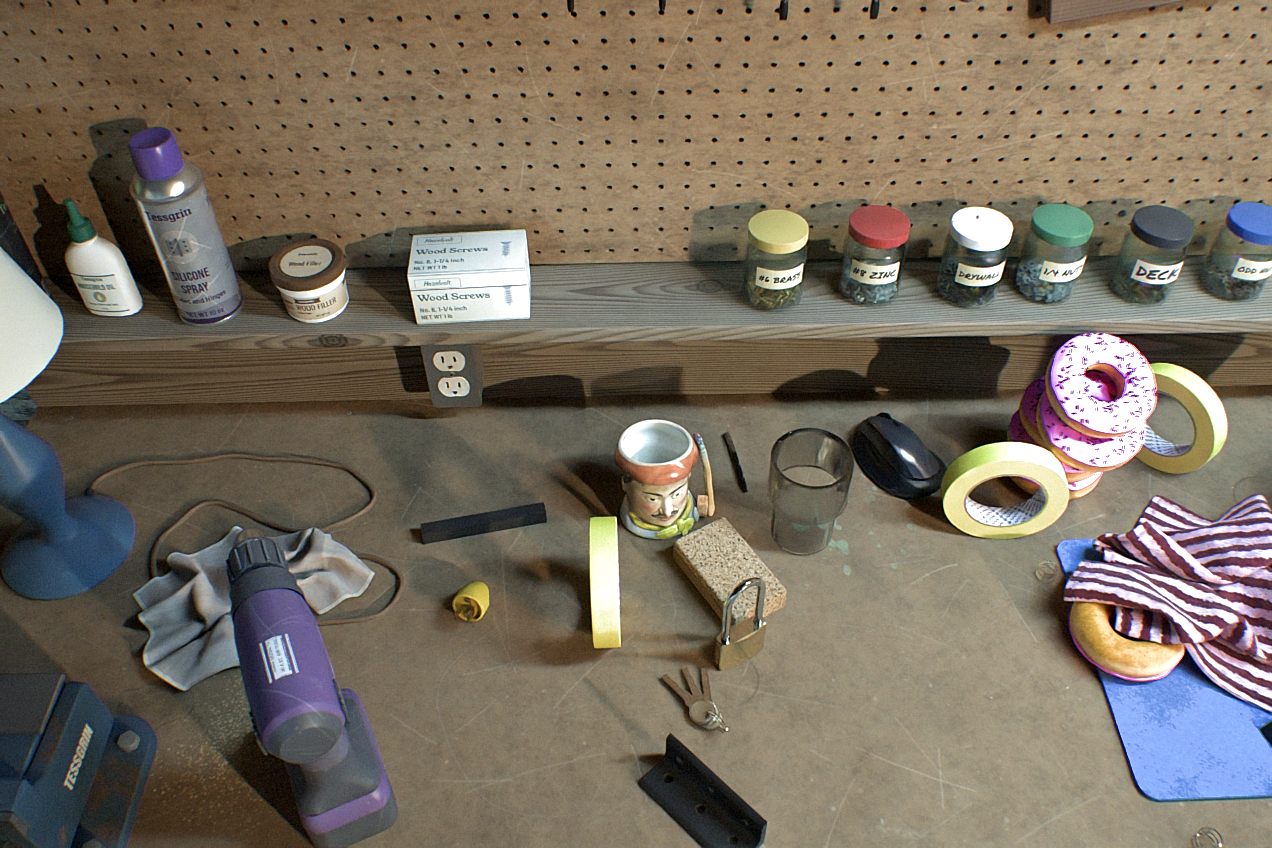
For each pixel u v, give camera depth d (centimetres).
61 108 98.6
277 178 104.2
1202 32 93.8
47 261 111.0
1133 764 92.4
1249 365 123.3
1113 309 106.0
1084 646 98.4
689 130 100.9
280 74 96.4
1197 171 104.2
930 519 112.6
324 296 104.5
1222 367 123.5
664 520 109.6
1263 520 103.0
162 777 93.6
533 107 99.1
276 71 96.1
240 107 98.7
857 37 94.3
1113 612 101.2
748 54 95.4
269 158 102.6
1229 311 105.6
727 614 94.3
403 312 107.5
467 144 101.8
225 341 105.9
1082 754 93.6
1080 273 110.1
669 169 103.9
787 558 109.4
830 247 111.2
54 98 97.7
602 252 111.0
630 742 95.4
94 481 117.6
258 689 72.5
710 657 101.4
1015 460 102.0
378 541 111.8
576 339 106.1
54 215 106.9
